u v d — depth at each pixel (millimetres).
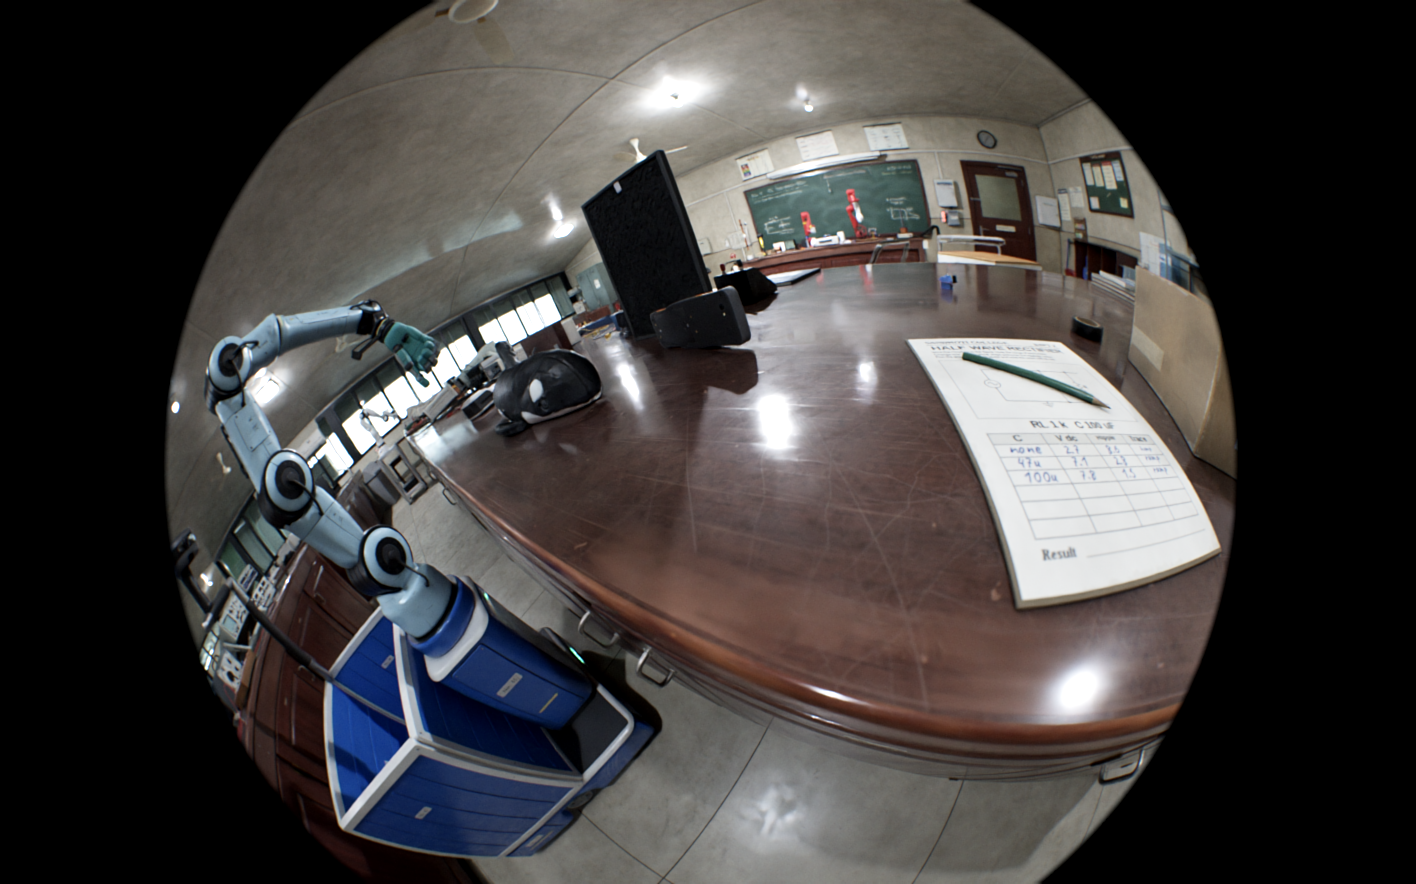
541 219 4054
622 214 493
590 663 998
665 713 791
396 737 419
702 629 121
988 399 164
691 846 425
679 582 144
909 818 324
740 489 184
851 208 2999
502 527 246
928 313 336
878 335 312
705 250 5360
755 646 108
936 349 242
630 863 383
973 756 91
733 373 336
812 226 3370
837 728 151
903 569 110
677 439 255
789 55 1057
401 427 4806
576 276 6852
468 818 254
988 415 153
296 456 221
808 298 569
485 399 772
